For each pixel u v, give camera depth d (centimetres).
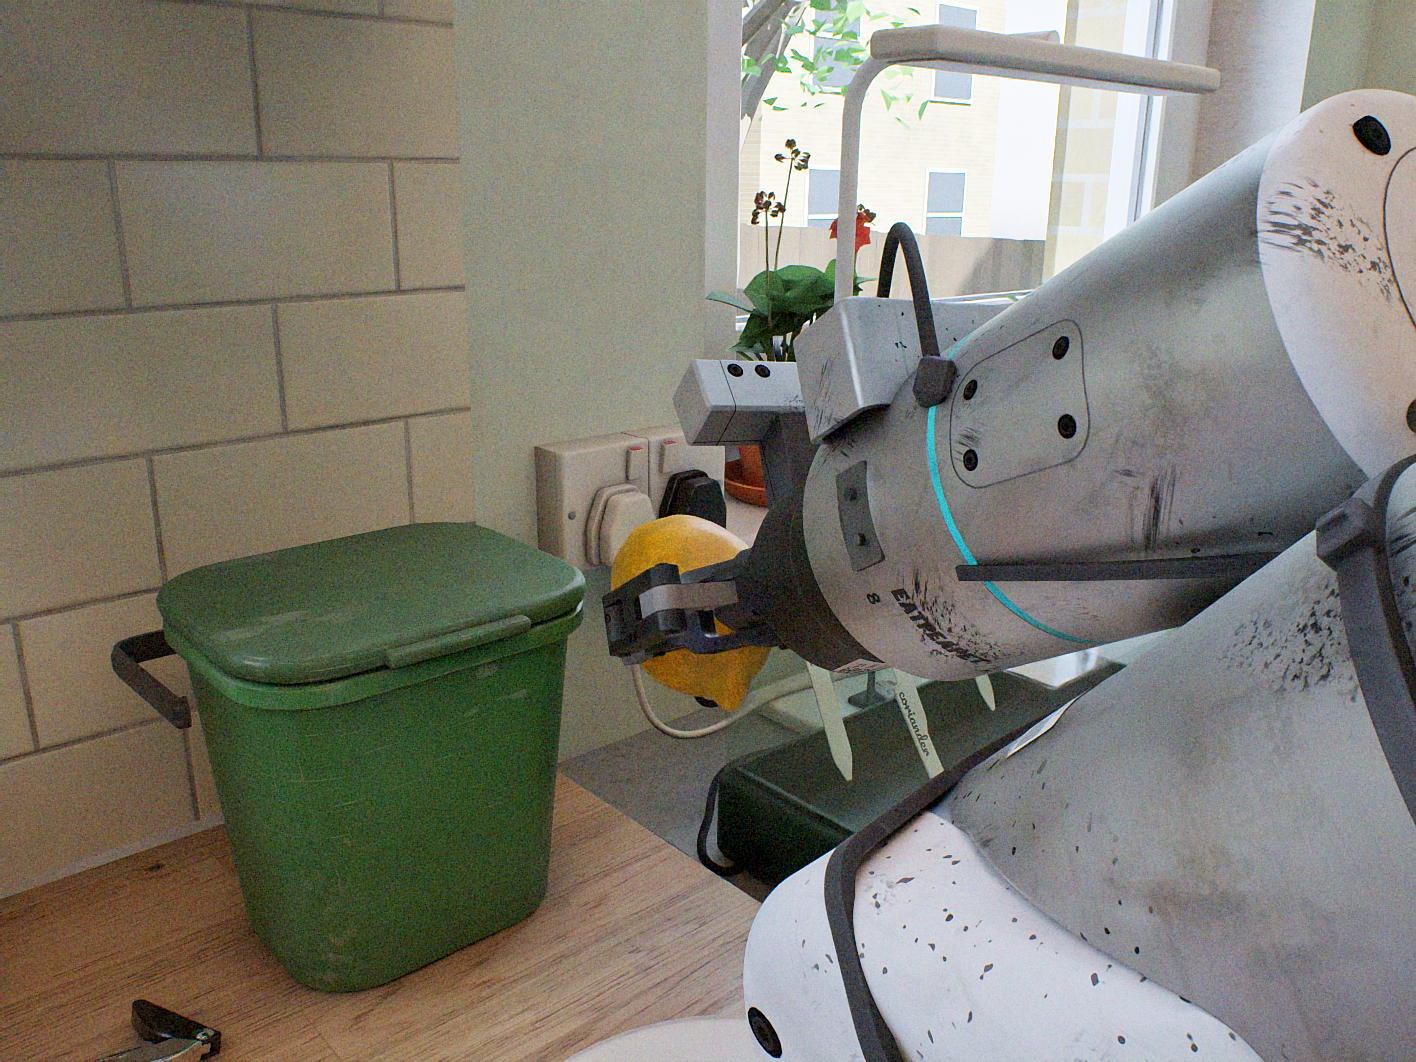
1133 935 14.6
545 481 77.9
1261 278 21.5
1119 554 26.6
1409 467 14.2
